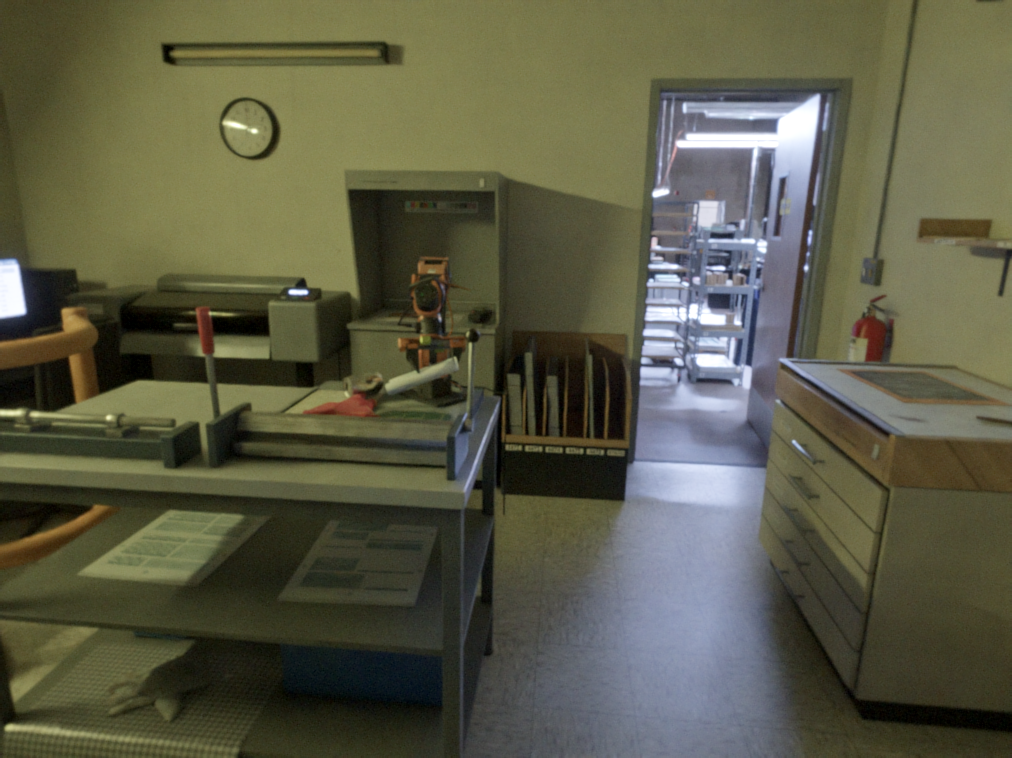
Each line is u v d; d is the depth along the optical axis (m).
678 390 5.582
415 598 1.564
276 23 3.488
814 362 2.547
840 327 3.574
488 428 1.674
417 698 1.651
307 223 3.731
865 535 1.800
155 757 1.510
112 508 2.314
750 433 4.470
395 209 3.628
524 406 3.291
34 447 1.423
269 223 3.753
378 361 3.275
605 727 1.849
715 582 2.607
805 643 2.237
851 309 3.455
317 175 3.660
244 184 3.714
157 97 3.645
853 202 3.415
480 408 1.846
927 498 1.692
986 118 2.397
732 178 20.208
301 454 1.416
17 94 3.720
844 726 1.869
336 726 1.579
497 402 1.910
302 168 3.659
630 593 2.518
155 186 3.768
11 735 1.548
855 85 3.283
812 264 3.552
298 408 1.689
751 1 3.240
